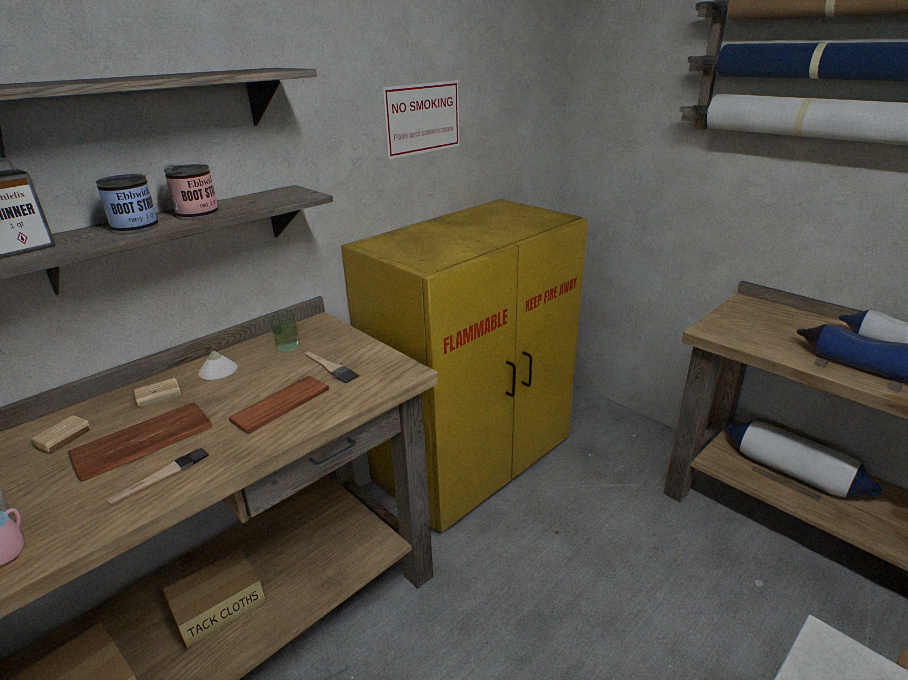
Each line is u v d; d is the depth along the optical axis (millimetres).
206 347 1772
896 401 1648
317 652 1854
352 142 1923
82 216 1445
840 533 1958
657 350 2756
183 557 1935
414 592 2045
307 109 1773
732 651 1823
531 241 2029
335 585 1821
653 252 2588
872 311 1924
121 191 1343
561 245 2172
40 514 1195
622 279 2757
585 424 2896
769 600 1982
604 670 1779
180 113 1525
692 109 2109
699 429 2235
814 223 2081
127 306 1592
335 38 1760
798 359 1869
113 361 1614
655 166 2438
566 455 2687
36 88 1128
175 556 1971
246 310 1852
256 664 1609
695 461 2302
